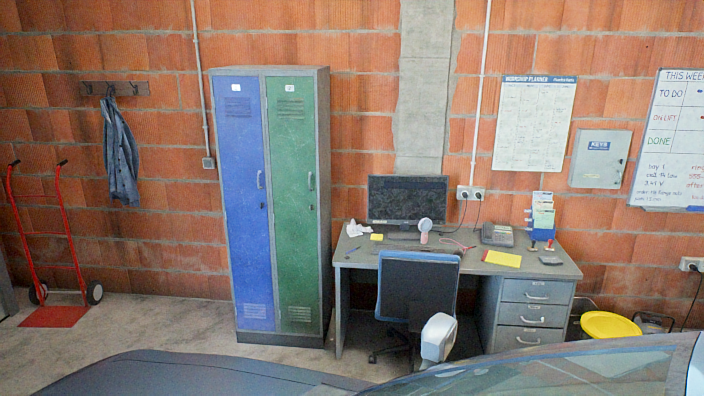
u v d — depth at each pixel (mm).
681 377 644
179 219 3244
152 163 3108
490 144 2809
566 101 2659
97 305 3402
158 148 3063
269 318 2883
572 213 2912
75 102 3012
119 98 2965
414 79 2699
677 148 2678
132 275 3466
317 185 2521
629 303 3093
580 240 2969
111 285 3524
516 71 2640
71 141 3115
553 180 2846
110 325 3162
